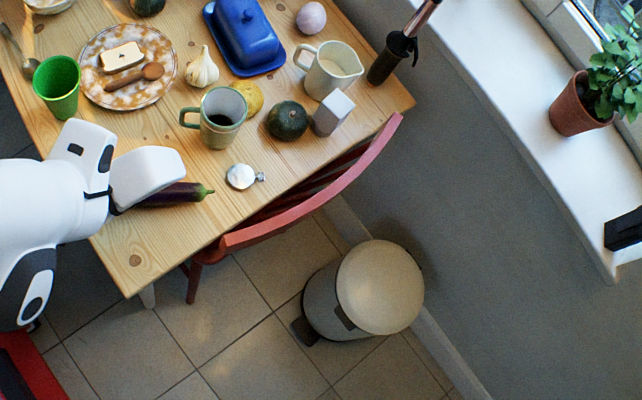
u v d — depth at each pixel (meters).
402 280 1.265
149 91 0.833
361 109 0.967
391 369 1.578
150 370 1.360
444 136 1.058
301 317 1.505
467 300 1.322
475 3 0.947
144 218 0.777
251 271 1.550
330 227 1.677
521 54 0.938
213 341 1.445
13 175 0.373
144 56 0.847
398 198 1.327
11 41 0.776
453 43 0.884
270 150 0.881
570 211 0.849
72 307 1.346
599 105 0.808
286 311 1.542
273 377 1.462
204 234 0.799
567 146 0.895
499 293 1.191
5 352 1.026
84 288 1.376
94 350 1.327
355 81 0.985
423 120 1.084
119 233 0.757
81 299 1.363
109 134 0.488
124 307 1.397
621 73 0.779
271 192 0.856
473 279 1.249
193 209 0.806
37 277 0.412
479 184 1.050
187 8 0.927
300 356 1.508
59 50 0.819
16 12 0.813
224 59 0.913
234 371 1.434
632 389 0.937
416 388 1.581
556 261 0.975
